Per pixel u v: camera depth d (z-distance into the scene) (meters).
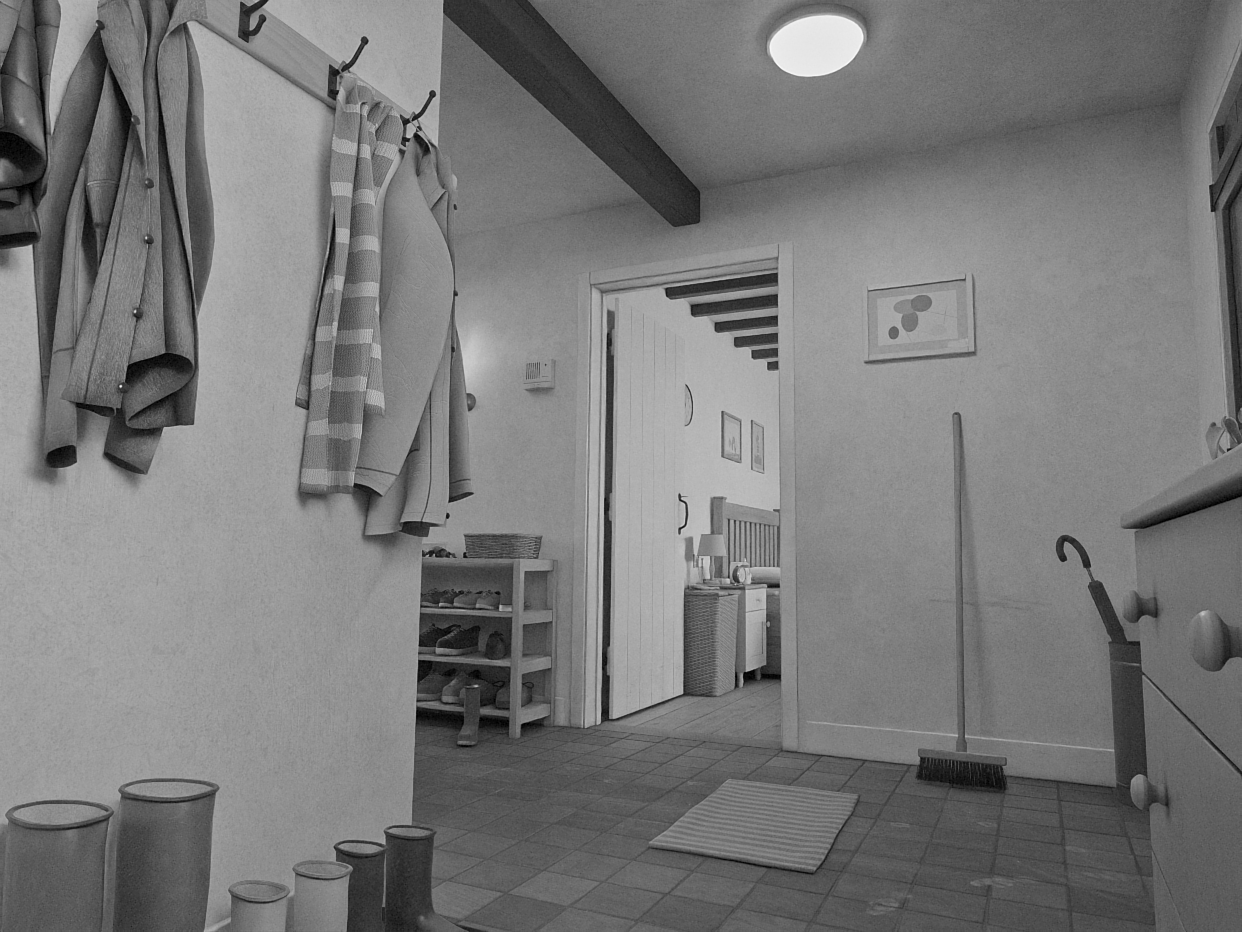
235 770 1.462
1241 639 0.549
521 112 3.085
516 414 4.011
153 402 1.220
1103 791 2.769
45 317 1.193
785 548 3.375
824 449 3.364
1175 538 0.850
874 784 2.817
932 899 1.861
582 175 3.586
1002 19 2.523
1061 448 3.001
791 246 3.497
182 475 1.392
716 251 3.656
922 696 3.112
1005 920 1.758
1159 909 1.096
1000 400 3.104
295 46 1.622
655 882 1.939
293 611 1.589
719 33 2.607
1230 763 0.653
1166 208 2.940
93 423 1.263
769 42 2.600
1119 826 2.400
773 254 3.528
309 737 1.613
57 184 1.201
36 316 1.196
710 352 5.683
